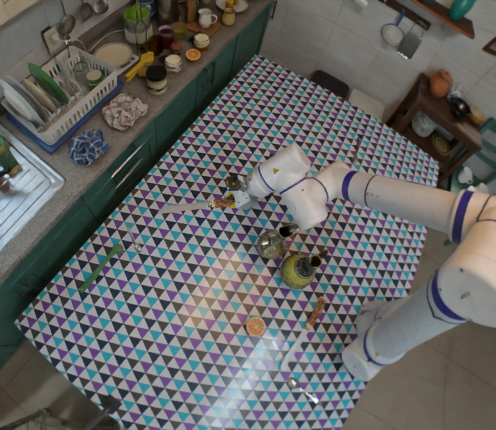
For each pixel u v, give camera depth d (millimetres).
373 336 698
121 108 1304
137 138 1399
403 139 1428
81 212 1320
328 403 843
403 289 1036
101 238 1232
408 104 1731
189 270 1154
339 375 898
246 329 1029
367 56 1787
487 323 322
